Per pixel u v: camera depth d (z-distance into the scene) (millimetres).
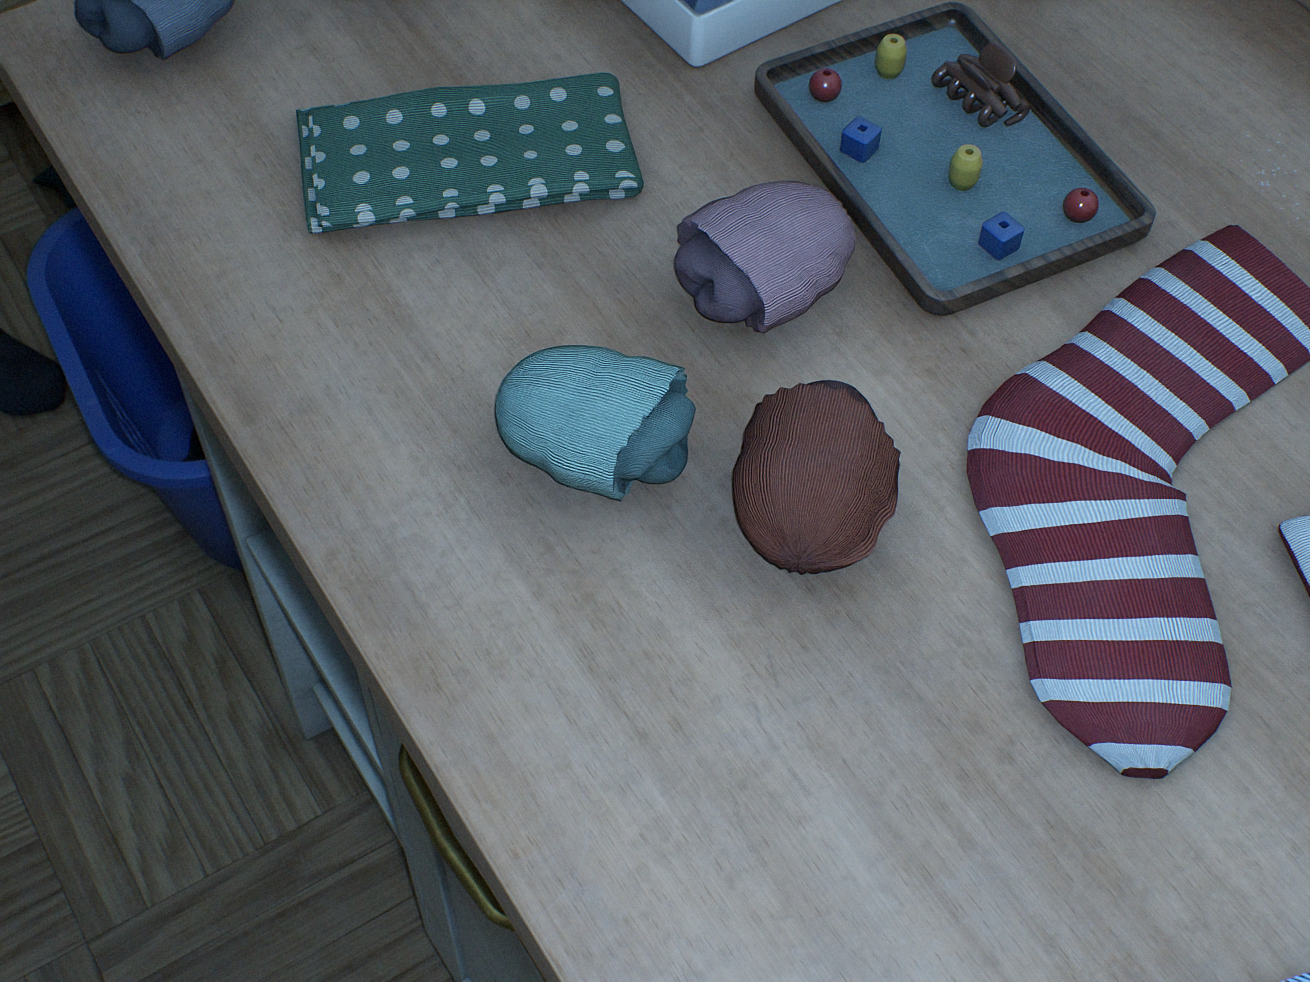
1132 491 747
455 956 1322
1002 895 645
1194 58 929
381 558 732
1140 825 662
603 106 881
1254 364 794
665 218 853
